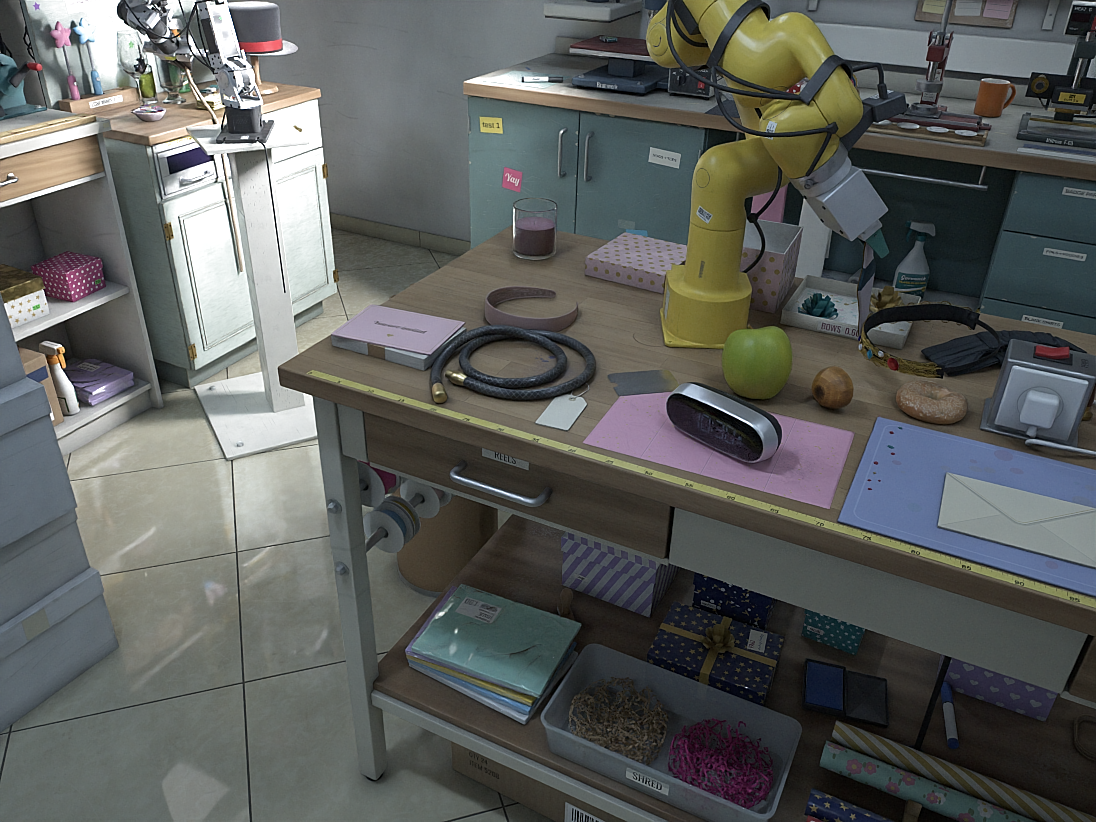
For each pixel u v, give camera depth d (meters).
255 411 2.884
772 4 3.038
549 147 2.954
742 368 1.188
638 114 2.745
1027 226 2.416
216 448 2.721
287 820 1.674
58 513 1.773
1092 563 0.938
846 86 1.103
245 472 2.618
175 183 2.691
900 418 1.193
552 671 1.567
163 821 1.667
